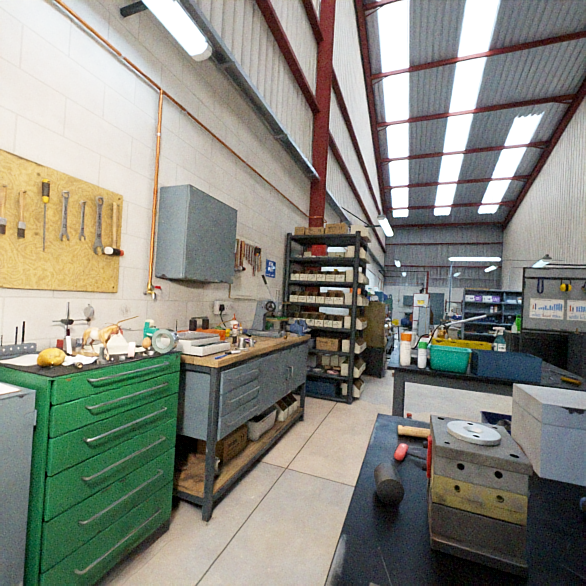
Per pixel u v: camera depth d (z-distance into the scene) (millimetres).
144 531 1489
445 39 8588
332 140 6100
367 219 11683
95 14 1687
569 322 4737
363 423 3310
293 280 4240
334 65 6394
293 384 2920
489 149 11901
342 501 1994
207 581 1385
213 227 2348
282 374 2652
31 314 1469
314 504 1950
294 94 4456
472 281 17424
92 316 1672
